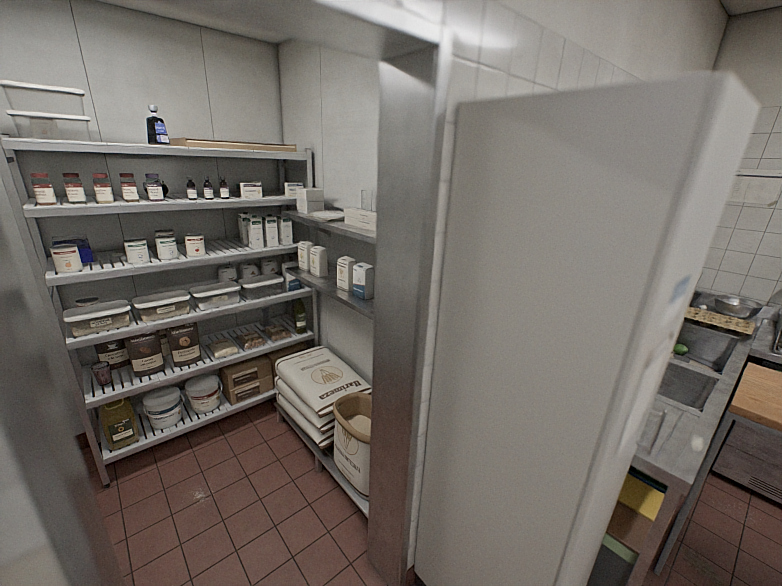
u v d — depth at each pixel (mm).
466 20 879
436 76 858
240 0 636
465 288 1046
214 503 1957
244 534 1802
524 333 927
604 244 741
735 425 2111
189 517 1876
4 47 1611
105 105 1884
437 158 932
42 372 628
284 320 2842
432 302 1122
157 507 1922
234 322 2697
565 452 906
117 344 2098
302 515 1909
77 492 655
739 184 2373
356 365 2392
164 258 1927
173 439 2386
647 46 1606
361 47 875
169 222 2230
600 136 707
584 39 1253
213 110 2209
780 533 1910
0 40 1598
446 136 951
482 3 897
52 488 583
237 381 2405
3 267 551
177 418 2244
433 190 957
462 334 1091
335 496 2024
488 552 1200
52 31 1690
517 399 985
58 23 1694
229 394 2418
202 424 2287
